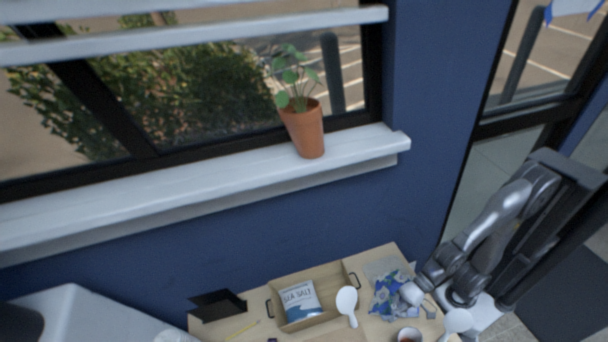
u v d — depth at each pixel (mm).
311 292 707
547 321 1528
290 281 723
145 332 666
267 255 764
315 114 458
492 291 790
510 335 1490
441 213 964
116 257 571
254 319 708
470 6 460
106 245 540
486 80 592
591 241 1902
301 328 672
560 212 490
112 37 335
